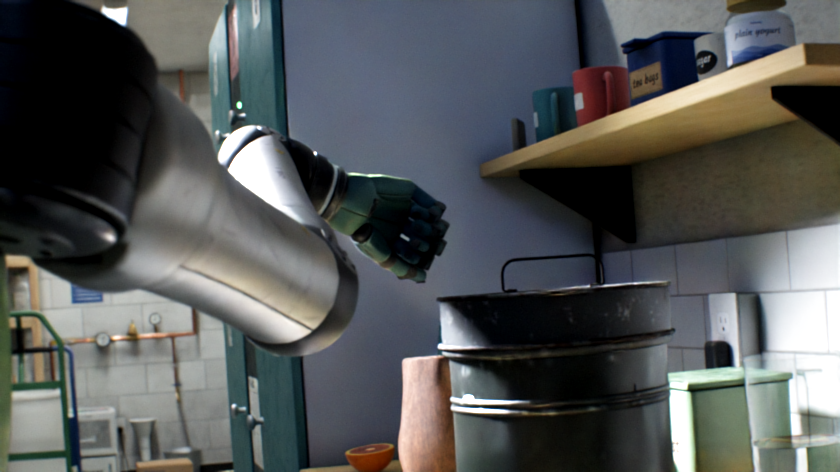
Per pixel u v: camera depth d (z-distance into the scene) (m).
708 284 1.646
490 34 1.977
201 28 6.913
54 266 0.579
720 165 1.618
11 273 7.746
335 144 1.894
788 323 1.454
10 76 0.488
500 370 1.105
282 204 0.968
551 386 1.086
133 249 0.562
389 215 1.242
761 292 1.512
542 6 2.005
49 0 0.506
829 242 1.361
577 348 1.079
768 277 1.495
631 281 1.885
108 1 6.017
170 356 7.996
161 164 0.553
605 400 1.086
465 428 1.143
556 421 1.084
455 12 1.963
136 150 0.531
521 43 1.991
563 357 1.085
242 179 1.064
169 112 0.565
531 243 1.971
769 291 1.494
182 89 8.044
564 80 2.007
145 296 7.978
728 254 1.590
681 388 1.291
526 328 1.087
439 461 1.431
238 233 0.661
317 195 1.165
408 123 1.929
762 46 1.182
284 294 0.755
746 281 1.547
